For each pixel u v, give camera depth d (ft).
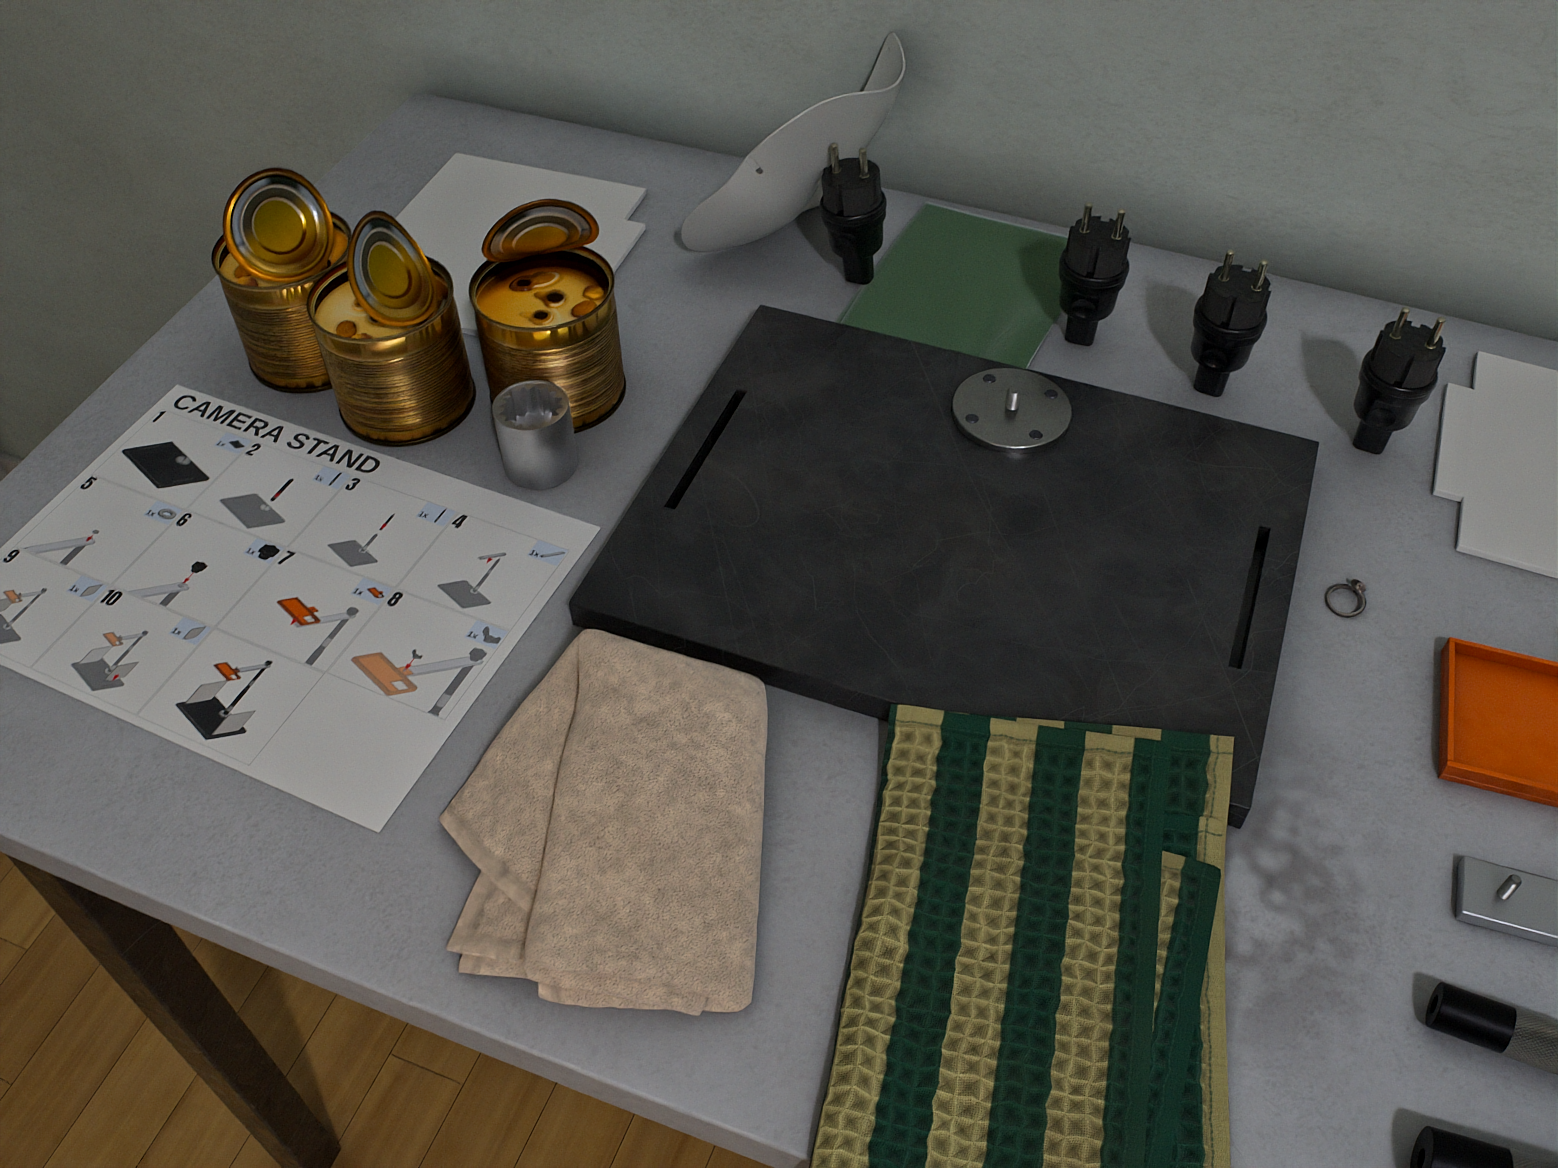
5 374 5.247
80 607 2.323
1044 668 2.174
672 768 1.984
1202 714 2.116
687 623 2.232
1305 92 2.678
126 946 2.863
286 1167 4.030
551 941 1.825
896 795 2.053
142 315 4.633
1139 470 2.467
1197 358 2.611
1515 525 2.442
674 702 2.053
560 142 3.281
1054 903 1.933
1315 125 2.719
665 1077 1.802
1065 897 1.939
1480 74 2.527
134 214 4.257
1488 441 2.587
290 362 2.627
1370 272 2.906
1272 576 2.302
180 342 2.791
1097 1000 1.837
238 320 2.589
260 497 2.496
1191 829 2.007
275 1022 4.421
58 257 4.567
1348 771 2.117
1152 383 2.712
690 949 1.851
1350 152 2.732
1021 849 1.990
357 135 3.677
